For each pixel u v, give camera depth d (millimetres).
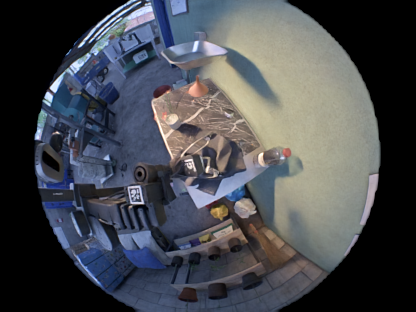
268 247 575
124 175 1227
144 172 151
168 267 749
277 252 487
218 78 556
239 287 252
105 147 1323
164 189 175
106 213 114
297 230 368
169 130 546
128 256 556
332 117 102
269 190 661
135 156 1288
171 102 587
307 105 174
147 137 1345
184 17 205
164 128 549
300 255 253
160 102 590
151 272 574
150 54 1687
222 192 482
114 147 1320
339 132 92
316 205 222
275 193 585
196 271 637
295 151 311
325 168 173
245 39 183
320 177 201
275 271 256
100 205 117
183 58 308
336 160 121
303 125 226
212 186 483
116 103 1543
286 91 222
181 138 536
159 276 511
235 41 224
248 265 517
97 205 116
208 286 283
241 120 558
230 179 494
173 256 644
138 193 123
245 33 155
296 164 326
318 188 214
